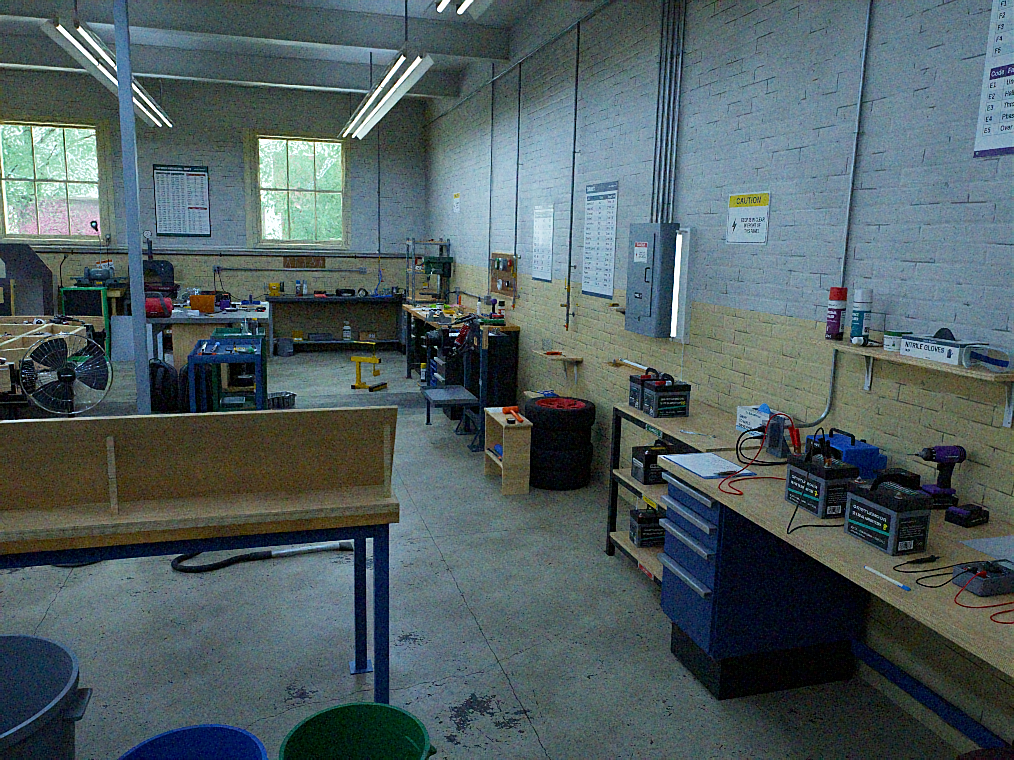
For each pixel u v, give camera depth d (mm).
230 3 6771
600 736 2746
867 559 2181
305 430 2298
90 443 2144
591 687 3046
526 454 5290
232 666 3133
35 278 9708
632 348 5099
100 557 2169
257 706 2873
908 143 2853
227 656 3206
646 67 4803
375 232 11671
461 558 4239
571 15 5955
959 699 2705
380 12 7022
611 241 5357
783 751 2688
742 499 2667
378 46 7173
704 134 4186
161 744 2020
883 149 2970
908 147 2854
